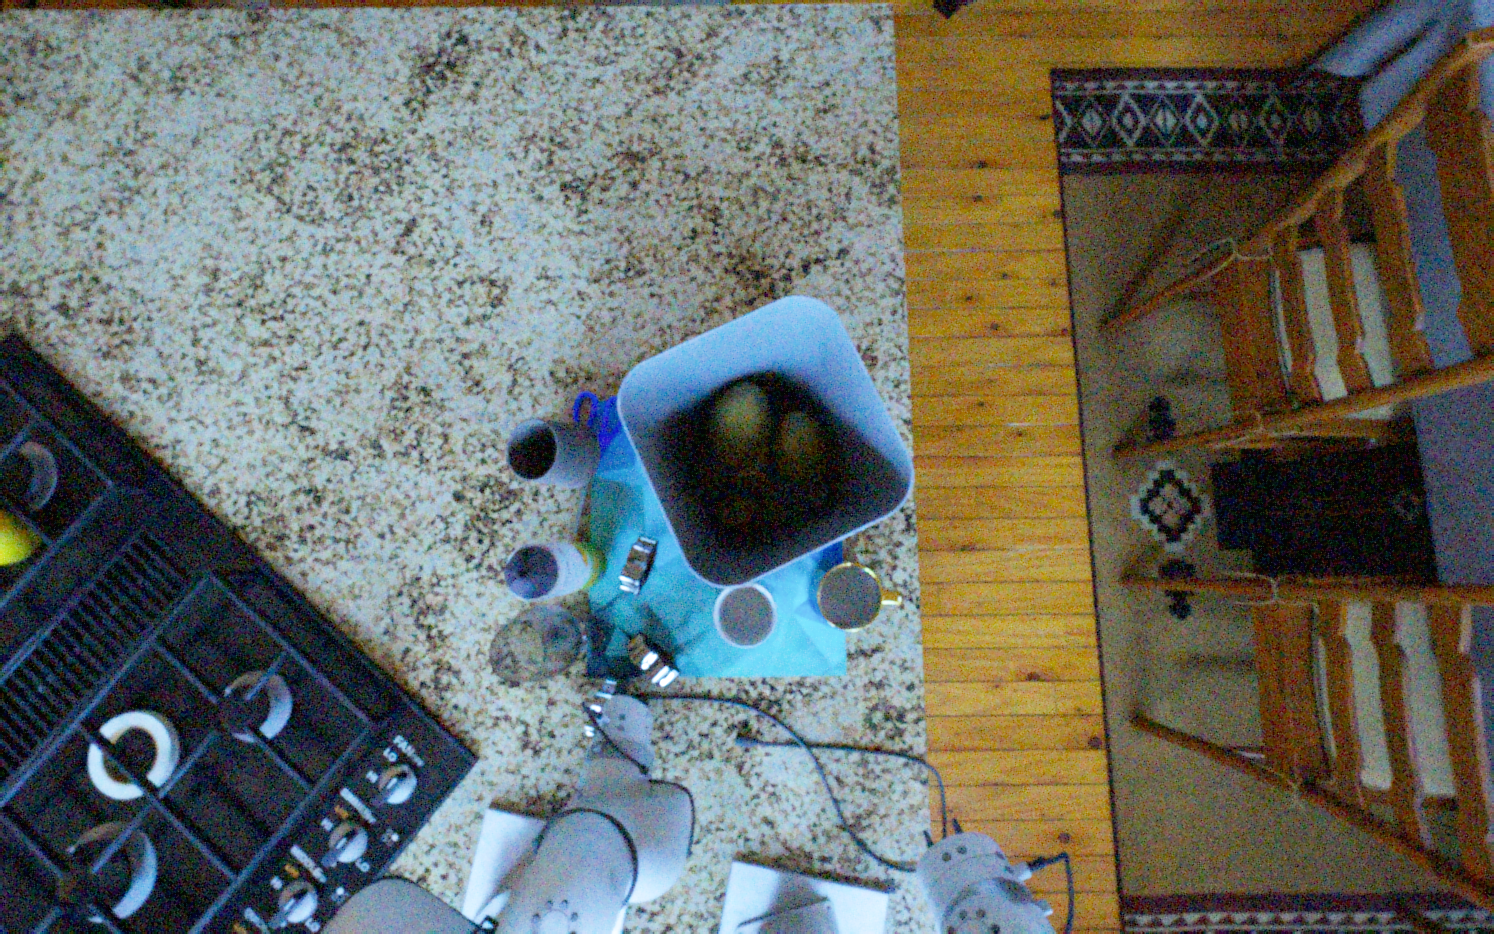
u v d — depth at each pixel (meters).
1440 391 0.953
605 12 0.978
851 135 0.951
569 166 0.942
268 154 0.944
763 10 0.979
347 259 0.921
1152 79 1.967
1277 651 1.285
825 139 0.950
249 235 0.926
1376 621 1.058
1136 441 1.810
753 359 0.699
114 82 0.959
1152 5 2.011
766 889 0.797
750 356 0.688
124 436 0.877
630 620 0.851
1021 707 1.716
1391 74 1.288
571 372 0.899
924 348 1.853
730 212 0.933
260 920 0.792
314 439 0.885
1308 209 1.204
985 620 1.747
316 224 0.929
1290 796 1.680
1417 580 1.289
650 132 0.950
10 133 0.947
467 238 0.926
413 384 0.896
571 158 0.944
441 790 0.814
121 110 0.953
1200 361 1.843
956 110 1.959
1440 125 0.892
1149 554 1.766
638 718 0.731
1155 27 2.000
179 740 0.822
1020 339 1.858
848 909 0.794
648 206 0.934
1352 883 1.650
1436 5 1.204
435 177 0.939
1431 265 1.225
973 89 1.971
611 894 0.445
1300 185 1.920
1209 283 1.876
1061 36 1.994
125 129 0.949
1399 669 1.001
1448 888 1.649
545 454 0.856
